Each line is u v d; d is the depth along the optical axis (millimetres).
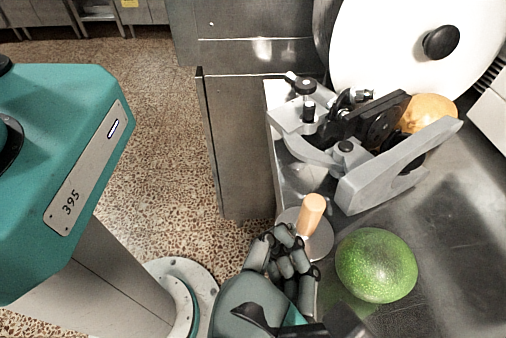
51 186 230
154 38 2558
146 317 613
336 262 226
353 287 207
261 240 226
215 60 523
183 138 1594
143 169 1422
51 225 229
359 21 331
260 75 554
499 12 331
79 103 299
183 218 1218
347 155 287
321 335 137
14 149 247
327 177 350
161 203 1274
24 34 2612
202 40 492
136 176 1388
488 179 350
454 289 257
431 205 322
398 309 245
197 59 520
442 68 364
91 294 409
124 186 1343
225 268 1064
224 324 162
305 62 537
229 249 1118
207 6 449
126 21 2377
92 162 286
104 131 308
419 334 232
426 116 335
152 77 2071
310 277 214
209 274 1003
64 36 2572
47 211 225
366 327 120
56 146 252
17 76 339
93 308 432
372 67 361
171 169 1423
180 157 1485
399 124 361
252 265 204
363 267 198
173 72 2127
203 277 995
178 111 1777
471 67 372
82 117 282
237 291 177
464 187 341
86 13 2426
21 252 208
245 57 522
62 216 242
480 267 272
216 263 1078
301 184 342
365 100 354
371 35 337
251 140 705
